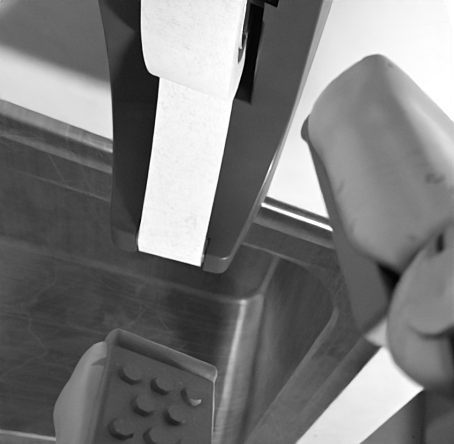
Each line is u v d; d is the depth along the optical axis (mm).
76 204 537
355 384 425
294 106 187
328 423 487
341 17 200
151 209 191
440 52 208
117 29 170
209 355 615
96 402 74
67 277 591
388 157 51
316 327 384
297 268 492
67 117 242
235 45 143
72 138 246
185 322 620
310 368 403
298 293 464
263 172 203
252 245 296
